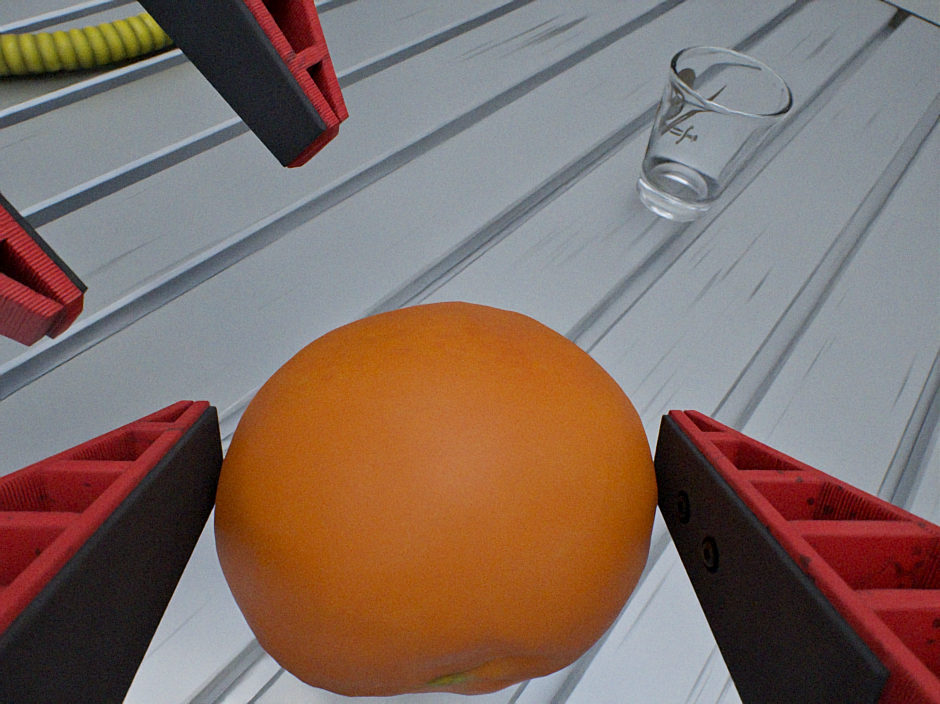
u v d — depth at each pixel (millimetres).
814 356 243
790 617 60
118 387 190
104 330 209
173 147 256
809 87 370
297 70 88
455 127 304
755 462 85
